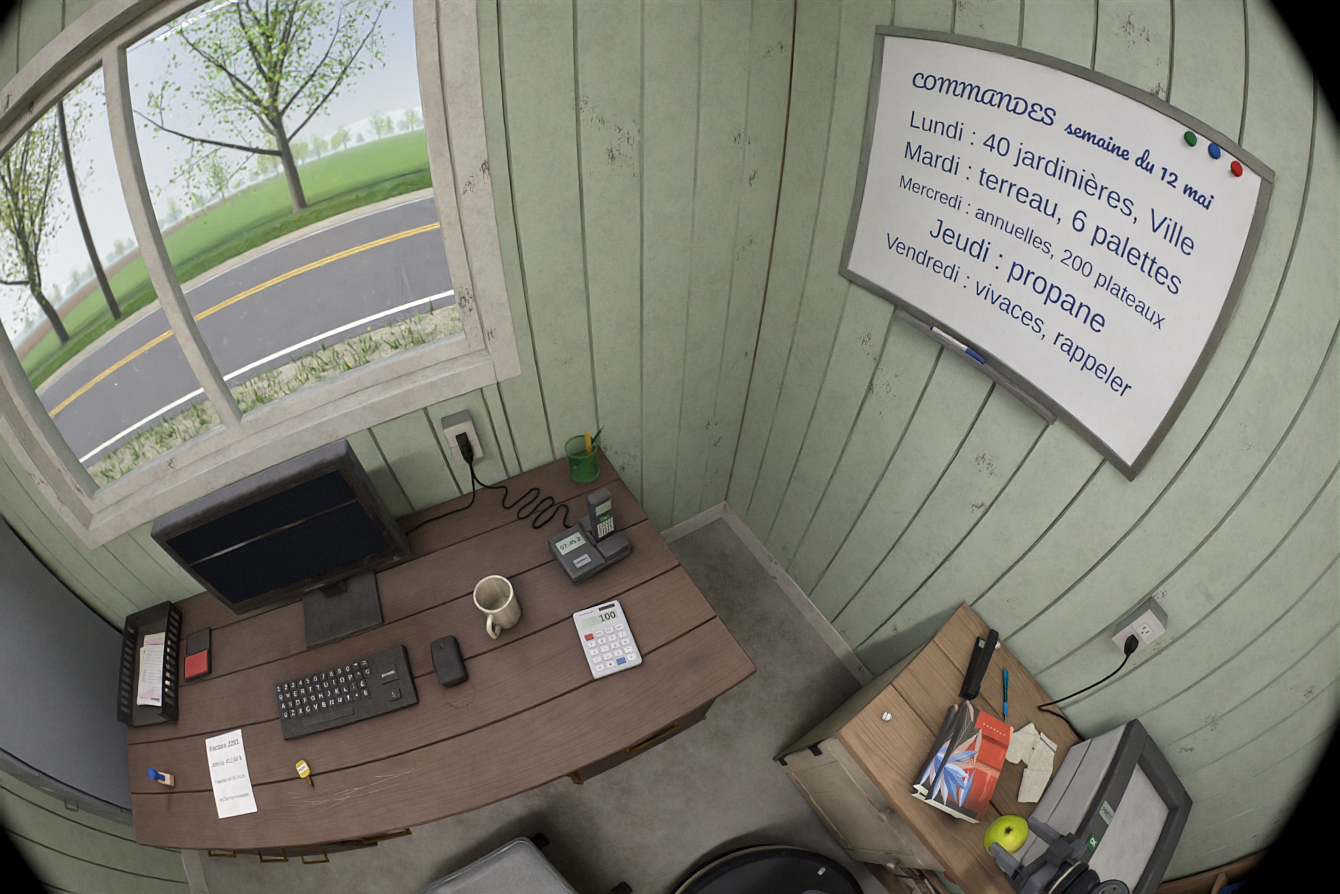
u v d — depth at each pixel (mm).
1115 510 467
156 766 335
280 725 558
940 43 462
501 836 927
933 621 964
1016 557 700
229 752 463
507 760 607
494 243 760
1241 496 205
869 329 935
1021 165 461
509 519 1022
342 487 631
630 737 655
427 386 863
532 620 829
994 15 343
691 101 759
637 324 1066
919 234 714
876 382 969
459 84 541
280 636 714
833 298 1002
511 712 679
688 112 773
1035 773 466
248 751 486
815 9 638
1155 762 230
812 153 870
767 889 664
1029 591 673
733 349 1303
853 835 757
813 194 925
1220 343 225
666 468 1498
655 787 1092
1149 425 380
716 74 736
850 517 1192
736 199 973
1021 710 596
